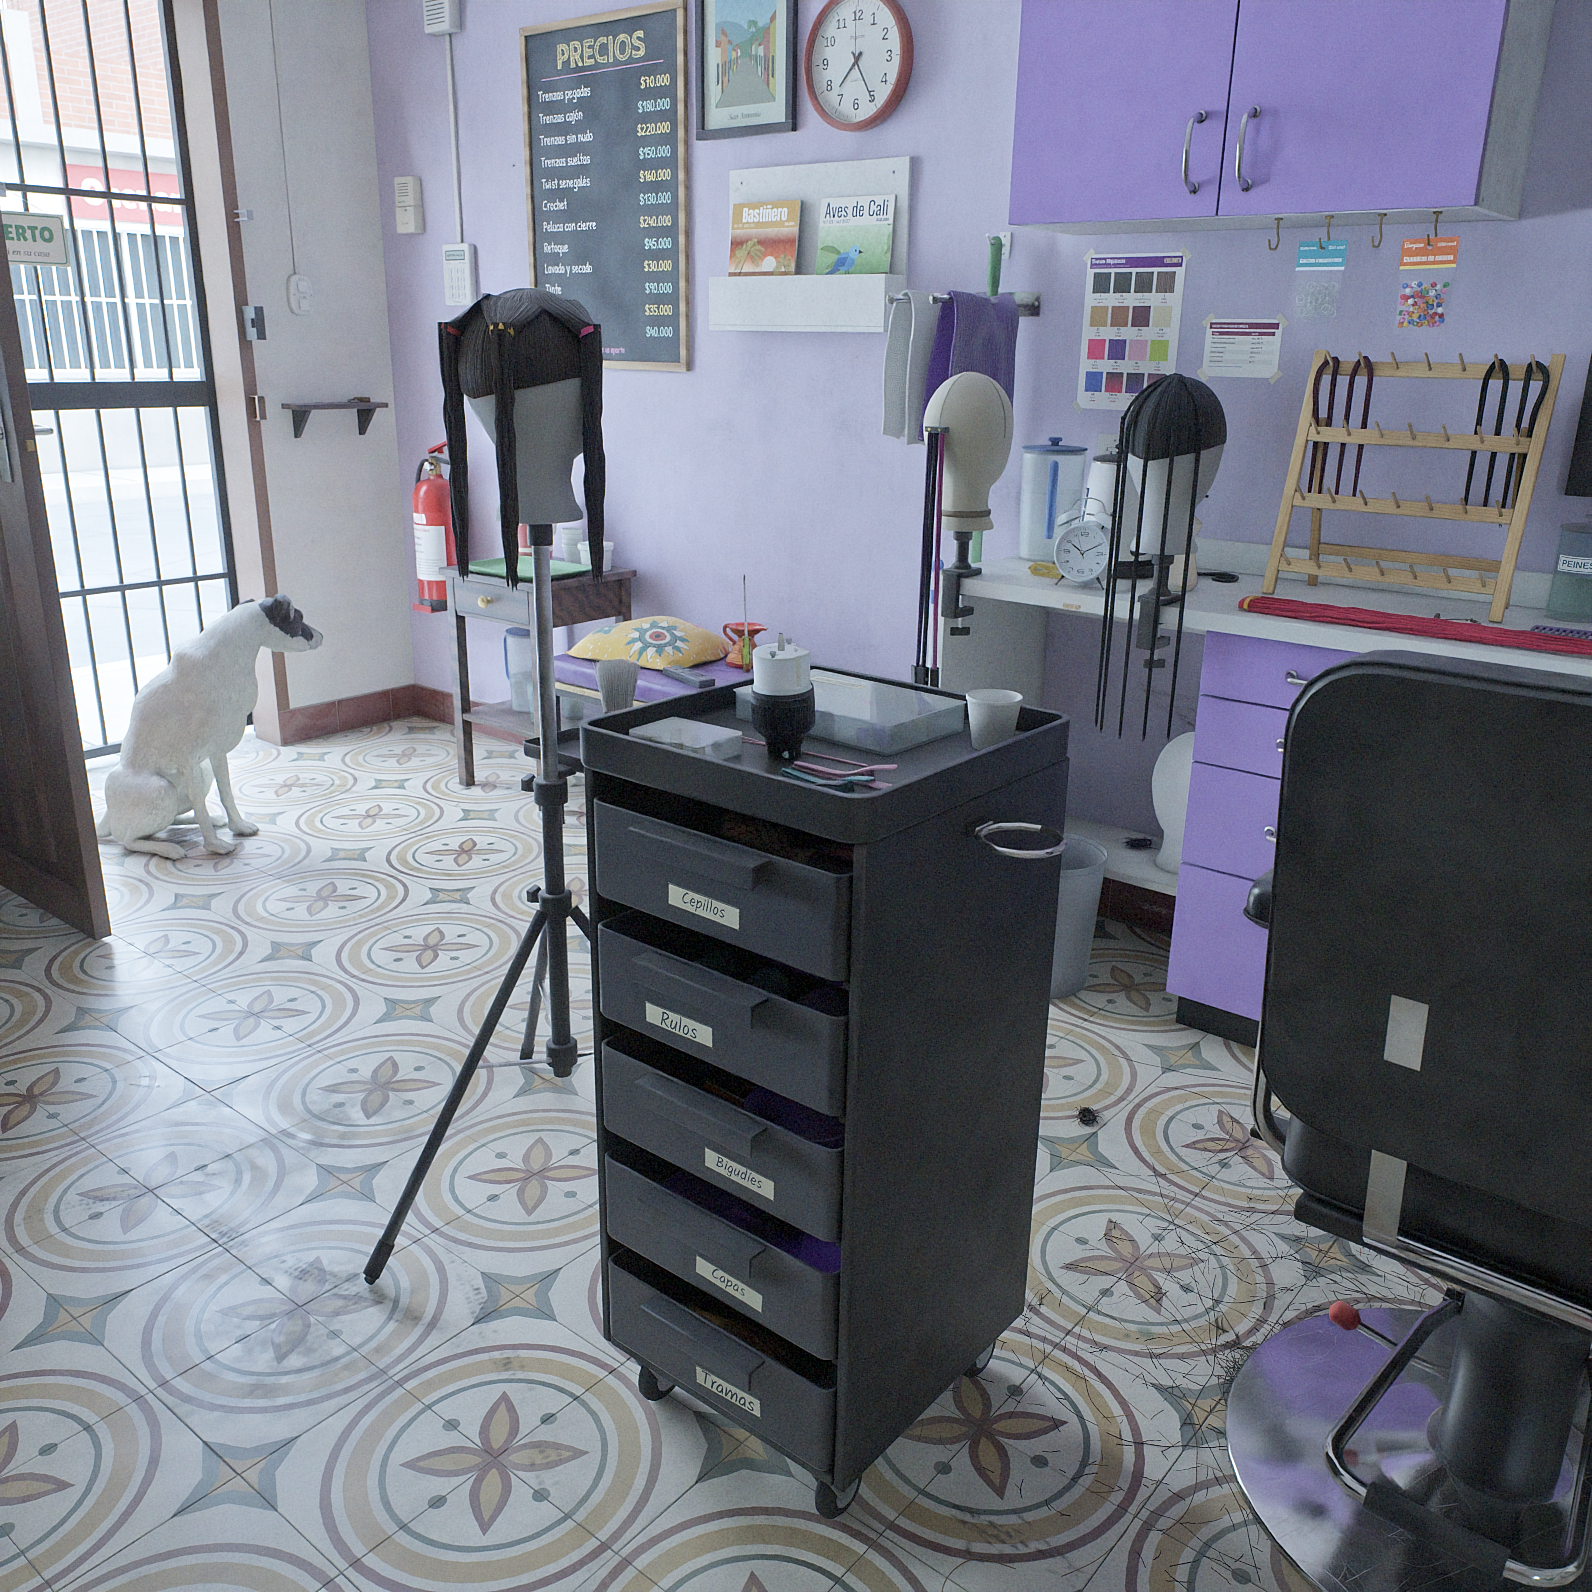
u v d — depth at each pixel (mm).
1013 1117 1539
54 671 2674
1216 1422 1642
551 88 3561
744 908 1290
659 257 3464
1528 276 2289
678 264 3430
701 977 1336
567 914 1963
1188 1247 1961
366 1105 2283
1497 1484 1486
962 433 2448
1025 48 2465
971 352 2695
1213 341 2643
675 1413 1641
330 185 3985
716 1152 1399
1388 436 2349
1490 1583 1402
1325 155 2194
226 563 4182
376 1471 1550
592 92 3476
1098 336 2787
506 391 1644
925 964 1313
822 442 3288
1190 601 2391
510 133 3704
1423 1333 1472
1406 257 2195
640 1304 1547
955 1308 1528
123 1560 1432
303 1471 1548
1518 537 2222
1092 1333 1786
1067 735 1435
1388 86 2115
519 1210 2016
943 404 2451
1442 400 2415
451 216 3929
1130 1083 2394
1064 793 1466
